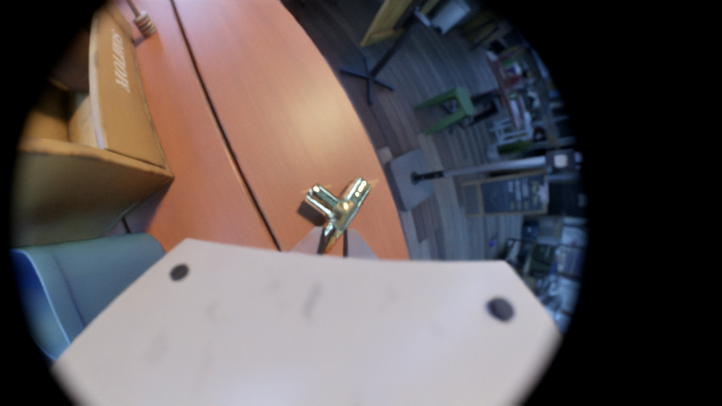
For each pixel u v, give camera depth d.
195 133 0.112
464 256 1.508
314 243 0.083
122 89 0.063
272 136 0.123
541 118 1.180
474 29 0.985
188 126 0.110
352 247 0.077
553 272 1.272
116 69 0.056
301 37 0.115
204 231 0.121
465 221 1.447
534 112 1.964
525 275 1.278
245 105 0.116
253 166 0.123
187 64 0.101
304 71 0.121
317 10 0.931
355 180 0.122
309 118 0.126
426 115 1.219
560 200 1.088
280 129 0.123
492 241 1.610
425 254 1.347
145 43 0.085
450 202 1.360
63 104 0.060
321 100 0.126
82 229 0.067
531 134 0.882
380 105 1.125
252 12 0.102
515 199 0.871
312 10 0.924
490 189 1.086
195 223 0.119
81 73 0.051
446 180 1.328
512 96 0.506
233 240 0.126
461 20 1.103
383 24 0.496
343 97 0.129
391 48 0.702
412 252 1.309
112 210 0.083
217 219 0.122
